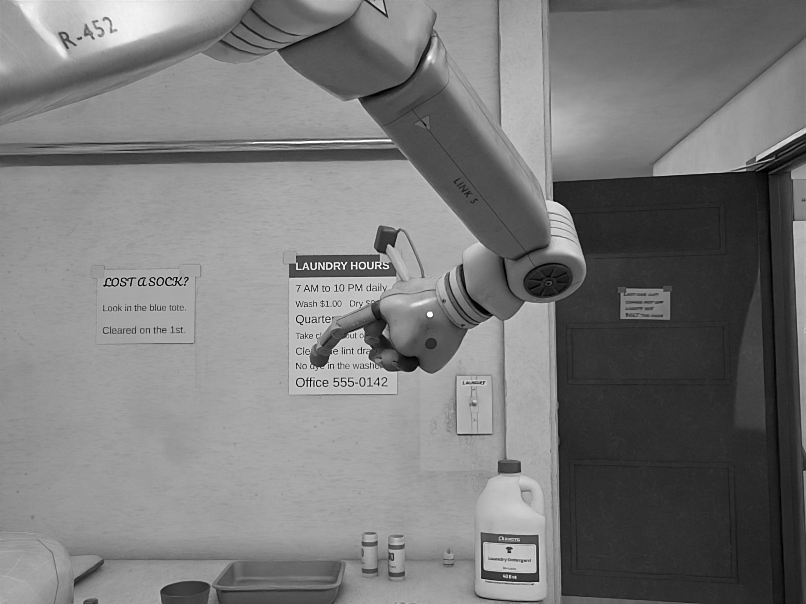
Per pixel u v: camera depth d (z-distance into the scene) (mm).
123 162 1465
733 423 2927
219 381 1431
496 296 648
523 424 1392
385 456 1410
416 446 1410
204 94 1468
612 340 3042
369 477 1409
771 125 2871
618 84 3053
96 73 295
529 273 618
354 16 422
